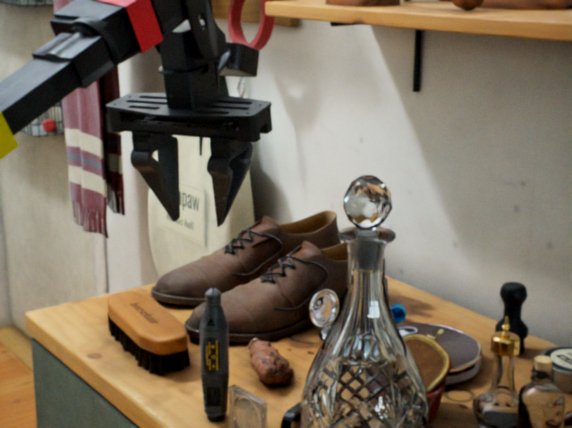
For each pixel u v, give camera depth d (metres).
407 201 1.365
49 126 2.479
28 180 2.822
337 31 1.434
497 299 1.252
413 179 1.347
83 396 1.144
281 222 1.641
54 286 2.788
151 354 1.077
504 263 1.232
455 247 1.300
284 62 1.559
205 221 1.649
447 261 1.317
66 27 0.771
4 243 3.092
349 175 1.465
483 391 1.036
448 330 1.141
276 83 1.587
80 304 1.294
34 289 2.932
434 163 1.307
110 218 2.230
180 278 1.281
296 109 1.552
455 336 1.123
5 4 2.730
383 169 1.397
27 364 2.886
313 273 1.207
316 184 1.539
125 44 0.770
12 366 2.881
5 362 2.910
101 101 1.920
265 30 1.479
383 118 1.379
